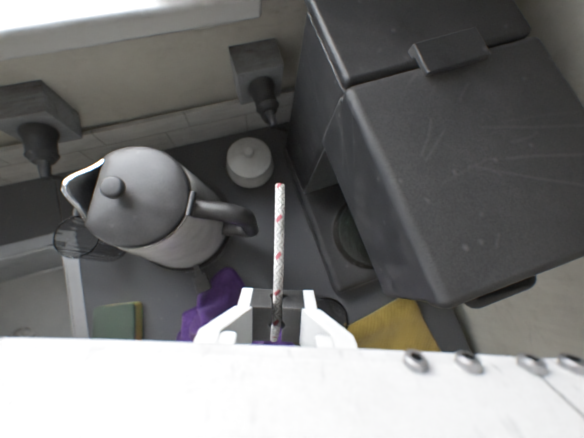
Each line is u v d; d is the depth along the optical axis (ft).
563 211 0.667
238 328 0.346
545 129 0.715
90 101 1.300
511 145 0.698
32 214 1.630
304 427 0.187
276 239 0.384
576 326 1.083
